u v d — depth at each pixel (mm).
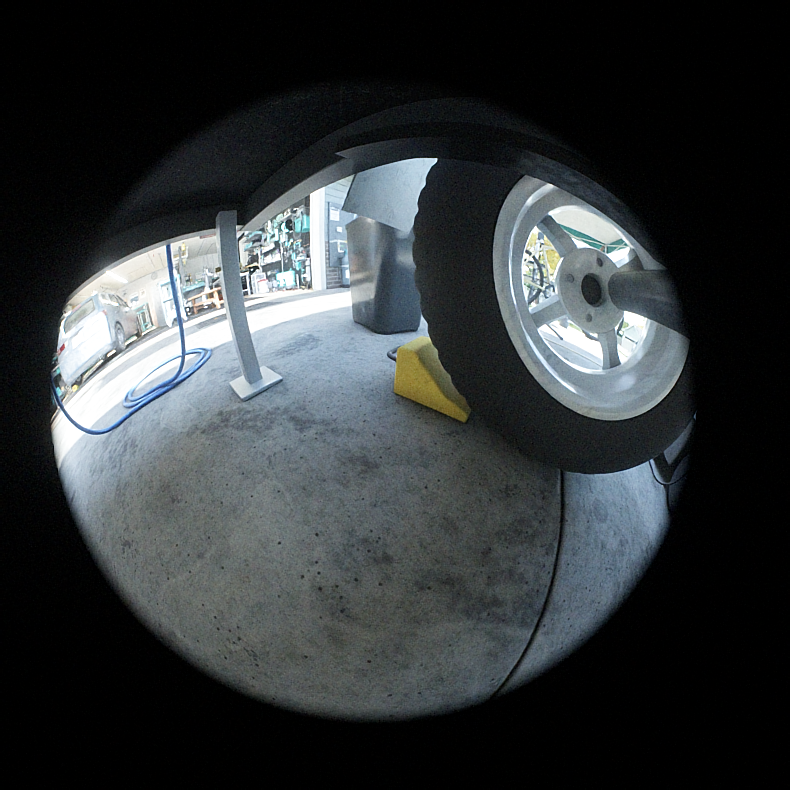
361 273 704
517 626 69
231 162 90
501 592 113
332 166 135
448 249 194
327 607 118
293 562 155
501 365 232
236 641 54
